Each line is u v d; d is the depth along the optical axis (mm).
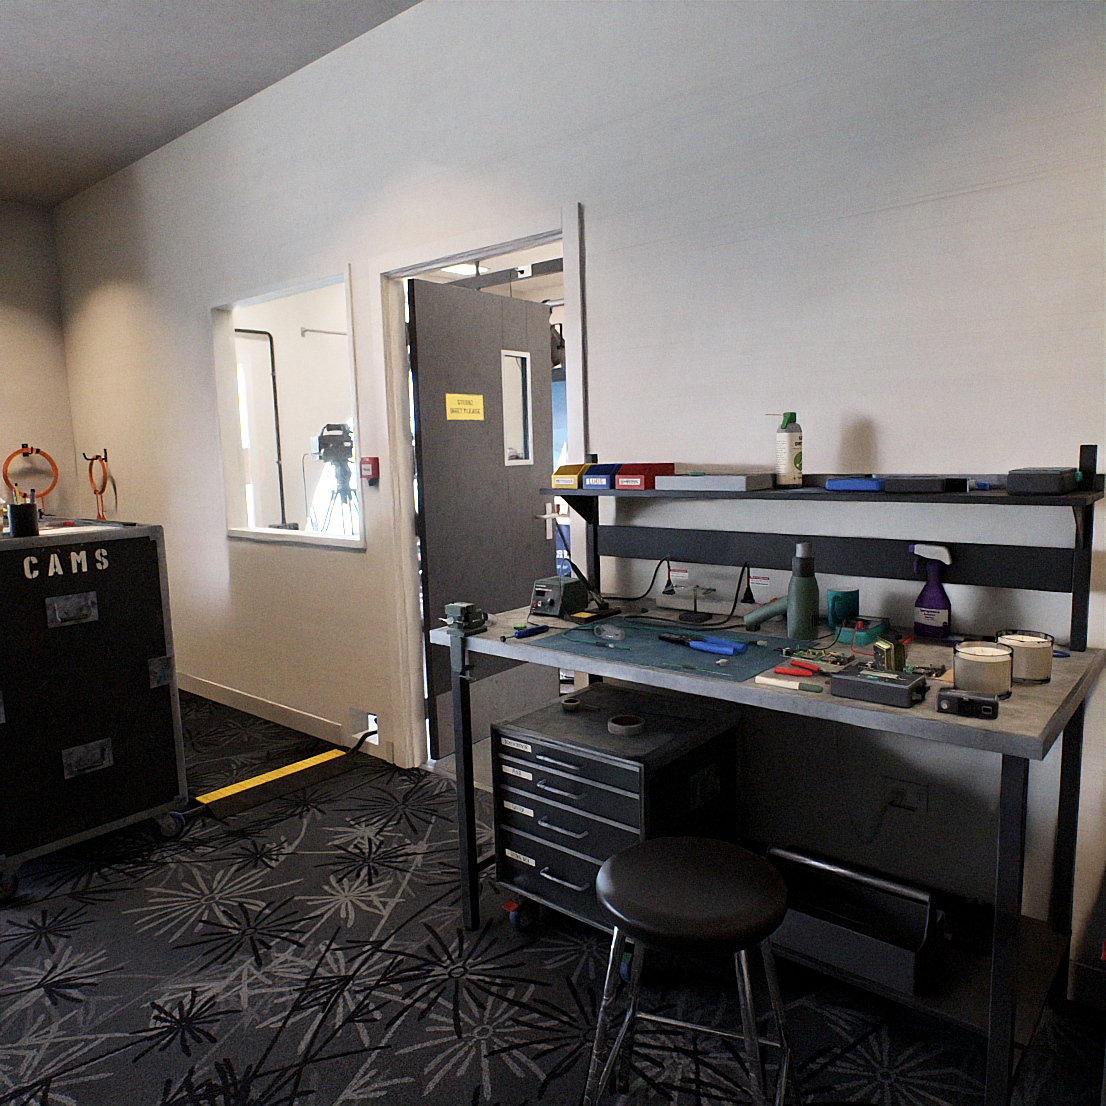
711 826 2270
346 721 3878
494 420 3852
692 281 2455
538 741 2220
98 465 5369
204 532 4552
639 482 2347
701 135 2381
